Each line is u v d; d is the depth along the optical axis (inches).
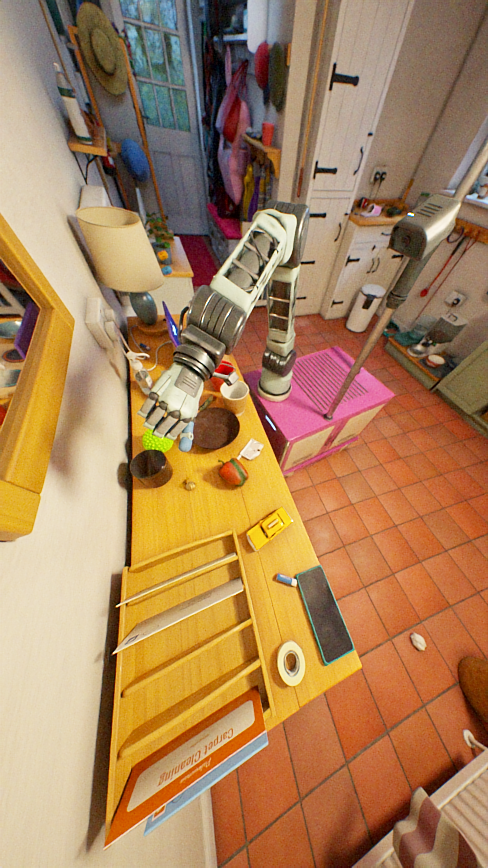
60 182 33.09
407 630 45.81
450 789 32.00
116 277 33.02
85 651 15.31
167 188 142.78
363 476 64.05
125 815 13.04
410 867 23.93
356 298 111.09
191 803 28.74
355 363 32.43
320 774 35.95
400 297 24.62
